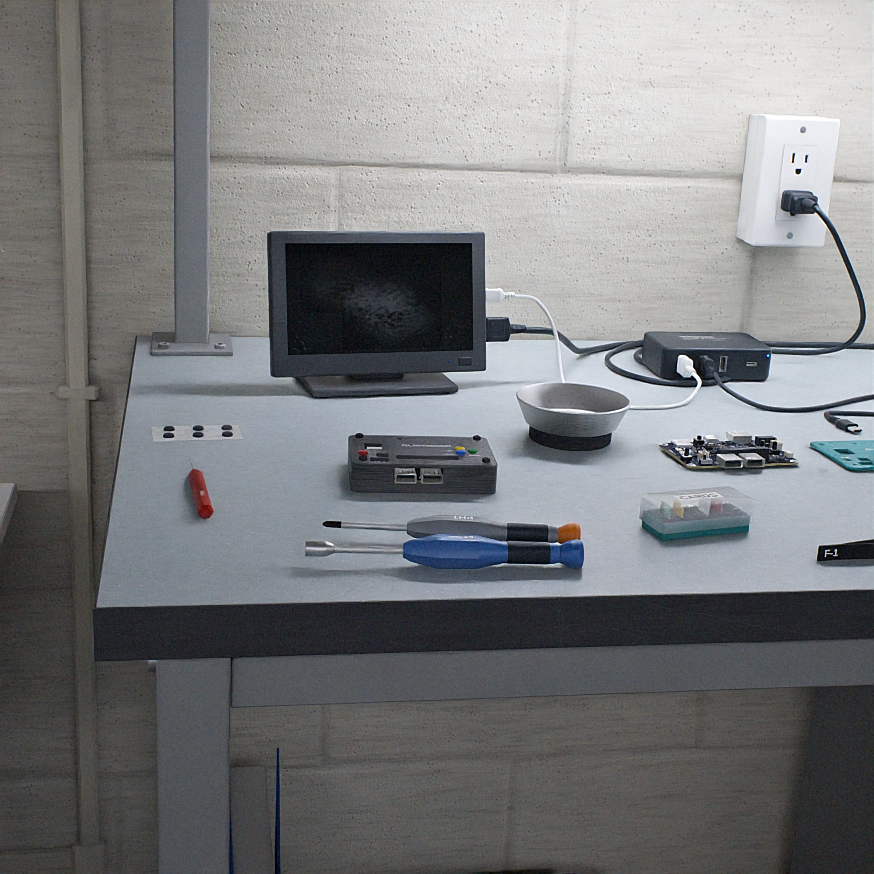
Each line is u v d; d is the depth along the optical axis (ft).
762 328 4.470
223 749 2.518
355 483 2.893
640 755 4.884
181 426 3.275
